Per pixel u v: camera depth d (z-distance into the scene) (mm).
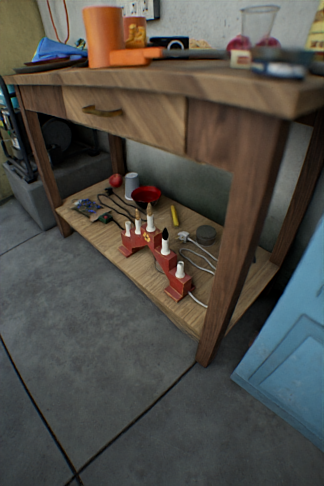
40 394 692
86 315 925
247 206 335
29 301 971
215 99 257
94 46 389
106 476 532
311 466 532
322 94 249
